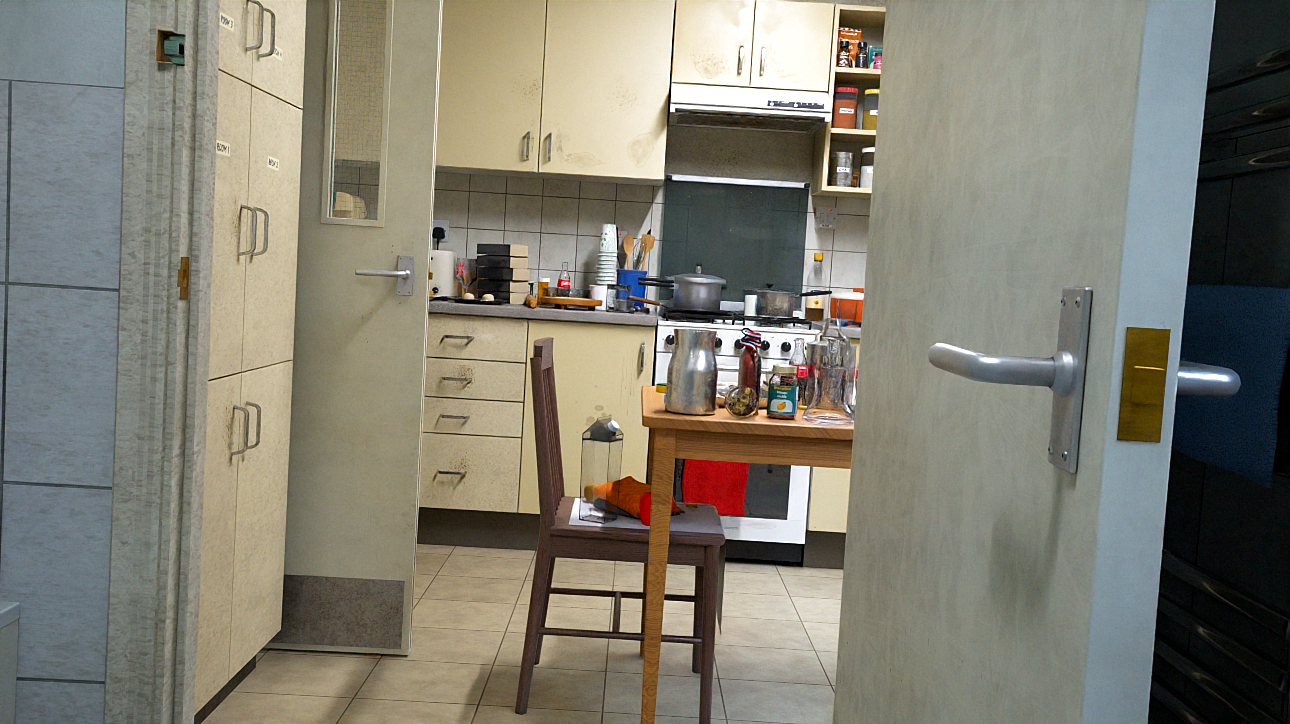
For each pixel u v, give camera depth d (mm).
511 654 3374
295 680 3074
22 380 1555
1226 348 1161
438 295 4621
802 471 4524
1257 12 1341
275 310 2920
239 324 2663
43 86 1529
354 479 3258
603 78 4682
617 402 4512
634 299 4521
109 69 1528
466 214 5039
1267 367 1079
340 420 3246
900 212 1315
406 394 3243
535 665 3293
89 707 1585
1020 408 814
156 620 1572
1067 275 734
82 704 1585
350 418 3246
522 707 2928
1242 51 1368
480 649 3401
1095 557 660
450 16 4666
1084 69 729
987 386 903
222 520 2633
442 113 4692
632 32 4670
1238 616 1299
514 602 3892
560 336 4495
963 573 940
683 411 2770
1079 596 678
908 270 1246
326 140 3188
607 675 3248
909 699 1112
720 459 2754
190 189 1568
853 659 1442
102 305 1548
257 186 2731
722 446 2752
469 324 4491
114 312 1549
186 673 1630
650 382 4507
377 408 3245
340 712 2878
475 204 5036
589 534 2892
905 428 1208
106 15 1523
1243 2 1374
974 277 964
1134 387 652
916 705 1081
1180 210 646
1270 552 1243
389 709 2914
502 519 4604
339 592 3278
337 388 3239
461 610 3768
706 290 4780
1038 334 784
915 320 1192
